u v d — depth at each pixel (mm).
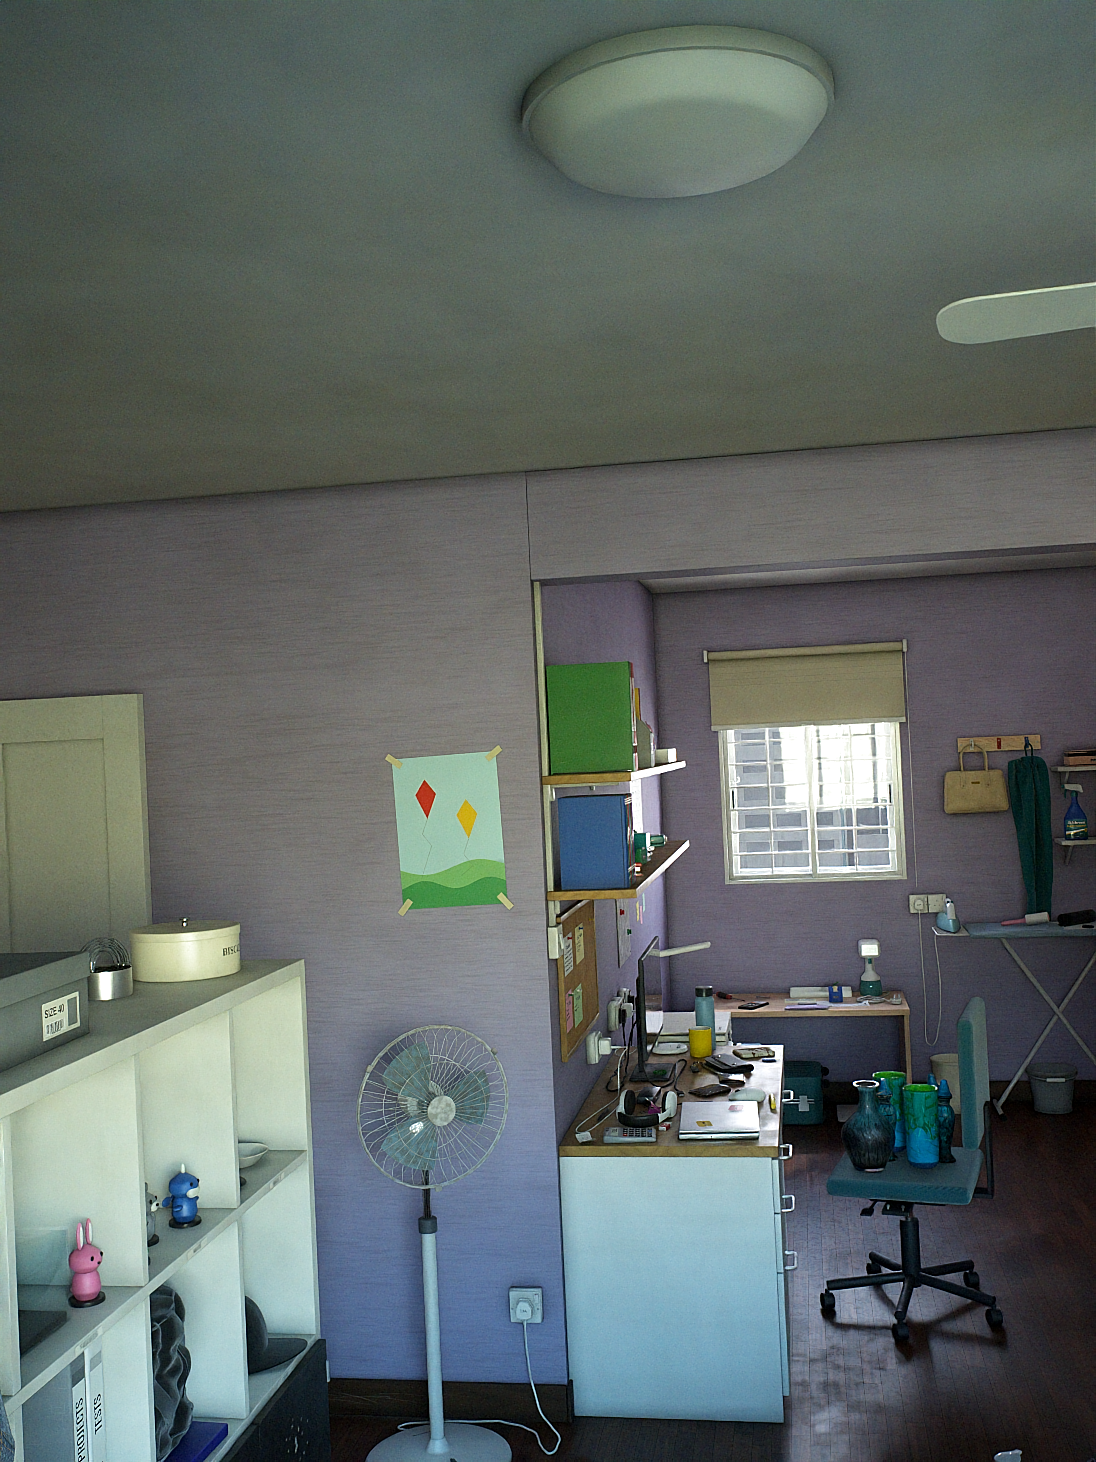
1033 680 7131
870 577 7158
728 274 2386
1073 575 7102
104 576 4214
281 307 2452
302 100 1684
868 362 2995
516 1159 3997
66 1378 1955
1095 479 3749
